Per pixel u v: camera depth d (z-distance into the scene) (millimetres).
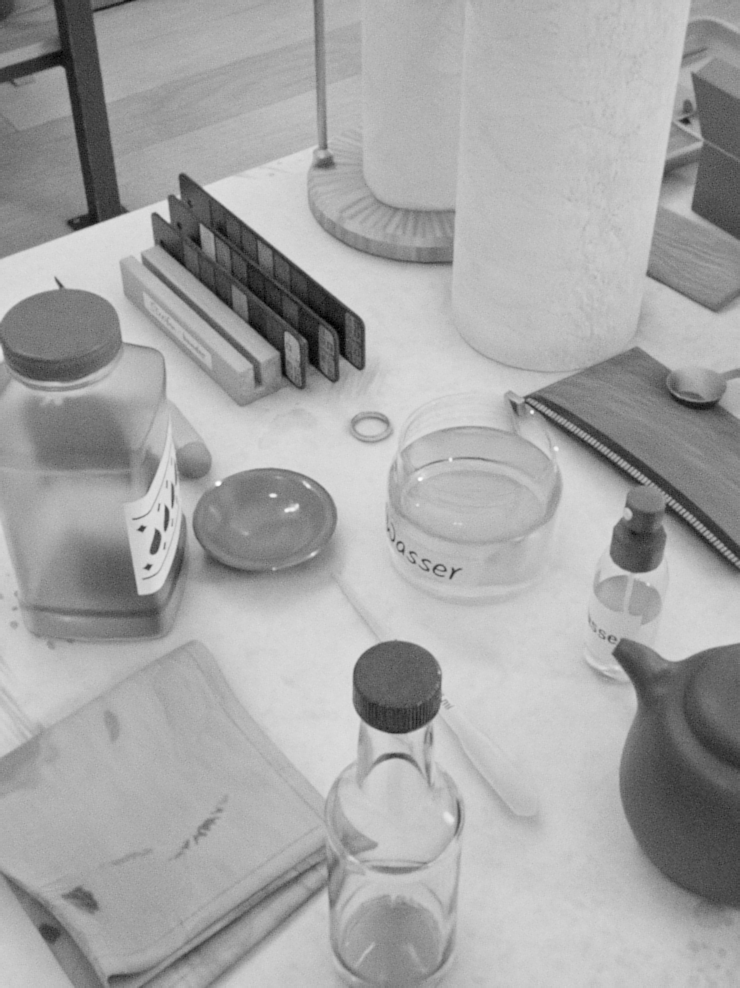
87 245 844
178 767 568
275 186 891
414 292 810
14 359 532
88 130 2037
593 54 631
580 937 523
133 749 571
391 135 810
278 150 2340
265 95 2470
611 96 647
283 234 852
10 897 535
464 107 695
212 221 818
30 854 535
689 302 802
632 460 688
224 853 540
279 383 744
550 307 728
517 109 660
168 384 752
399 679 404
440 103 788
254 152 2335
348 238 837
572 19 621
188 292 770
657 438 695
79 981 509
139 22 2669
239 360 728
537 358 752
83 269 827
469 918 528
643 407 719
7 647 623
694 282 808
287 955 518
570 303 726
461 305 766
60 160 2318
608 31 624
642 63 642
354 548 665
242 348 739
